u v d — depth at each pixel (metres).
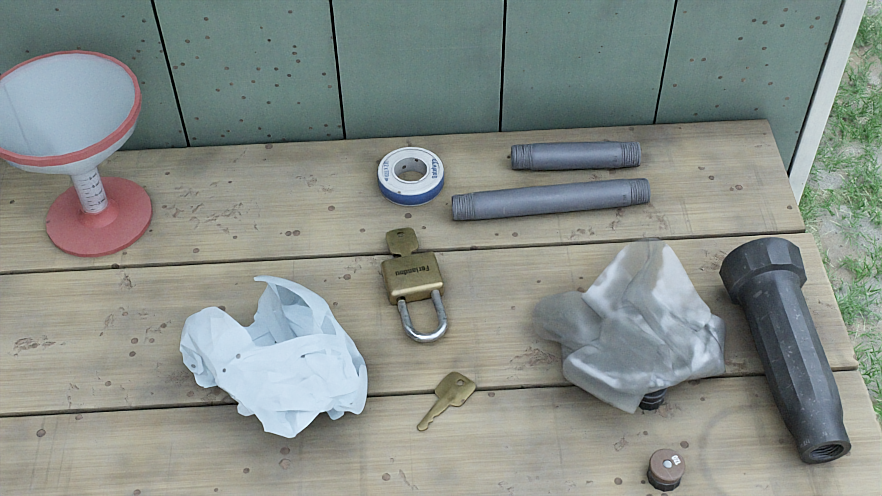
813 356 0.737
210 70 0.873
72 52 0.821
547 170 0.904
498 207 0.858
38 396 0.774
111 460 0.742
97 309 0.821
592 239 0.858
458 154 0.917
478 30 0.856
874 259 1.965
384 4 0.833
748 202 0.879
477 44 0.866
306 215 0.877
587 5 0.845
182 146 0.933
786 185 0.890
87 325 0.812
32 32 0.836
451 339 0.800
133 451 0.746
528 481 0.728
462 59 0.877
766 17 0.865
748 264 0.777
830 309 0.813
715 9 0.856
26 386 0.780
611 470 0.732
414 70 0.882
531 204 0.860
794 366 0.734
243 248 0.856
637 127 0.934
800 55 0.896
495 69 0.886
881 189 2.074
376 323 0.810
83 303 0.825
